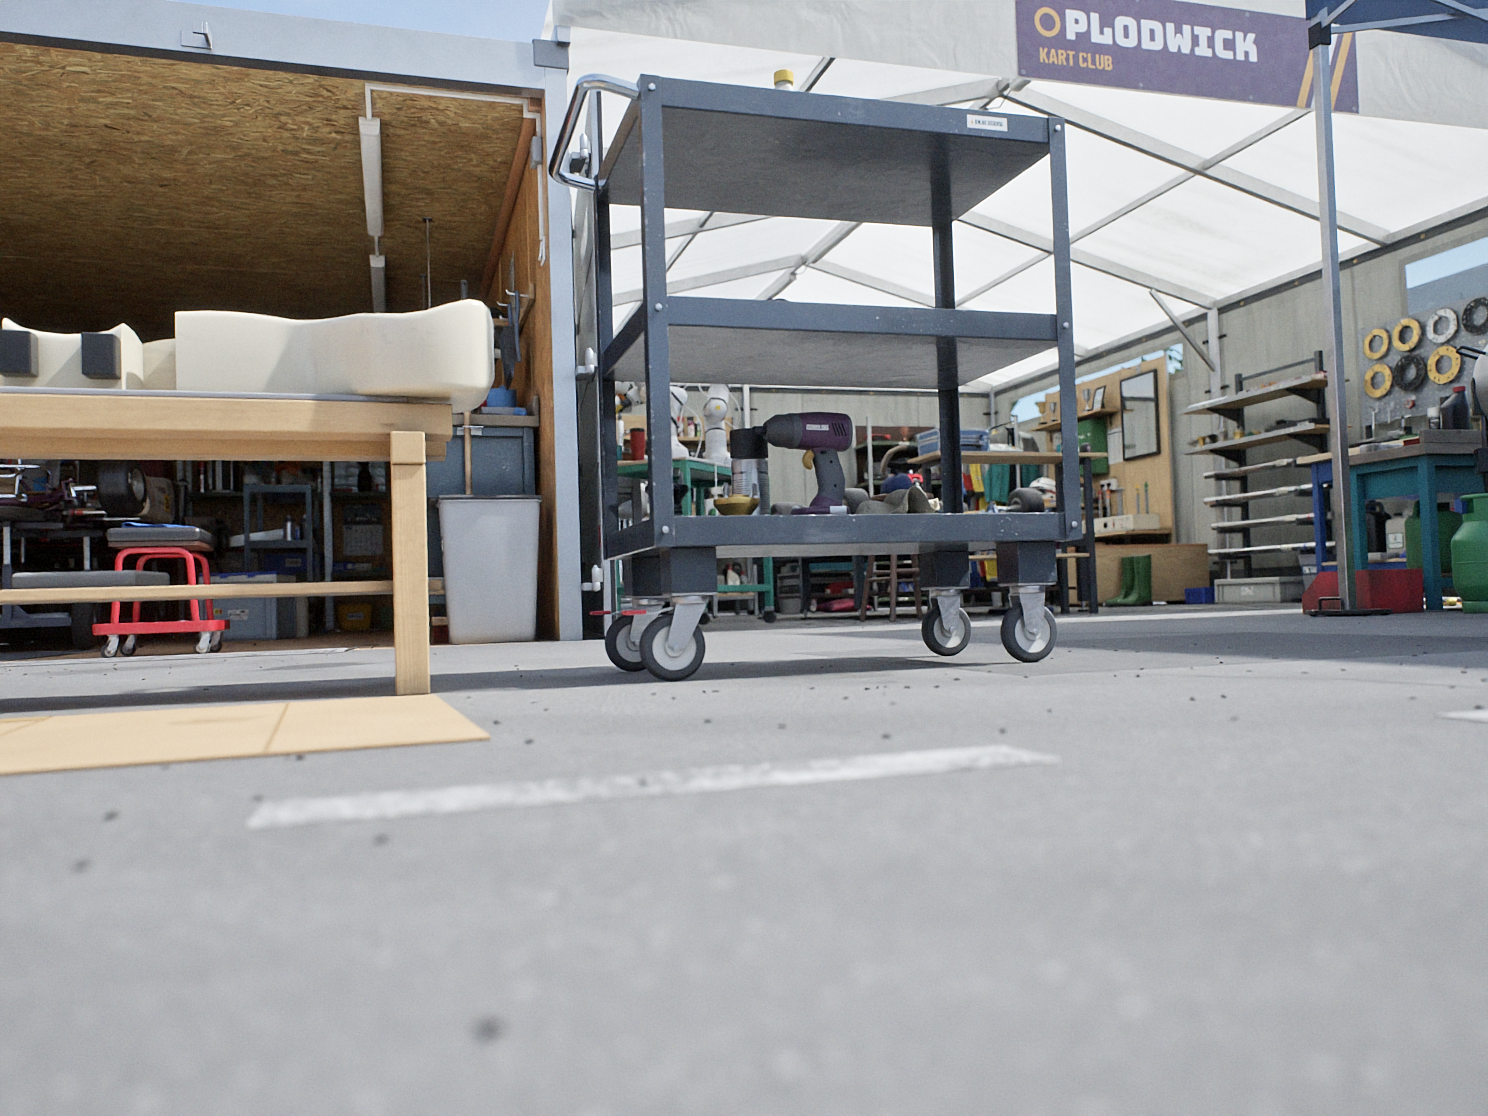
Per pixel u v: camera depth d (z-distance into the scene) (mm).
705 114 1680
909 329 1746
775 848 515
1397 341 6878
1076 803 602
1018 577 1812
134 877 502
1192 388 8847
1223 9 4872
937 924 388
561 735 1004
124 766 888
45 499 4692
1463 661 1573
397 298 6718
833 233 8700
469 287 6535
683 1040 292
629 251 7702
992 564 10775
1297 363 7702
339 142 4491
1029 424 11082
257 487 6494
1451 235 6672
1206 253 7862
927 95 6197
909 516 1730
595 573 3918
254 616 5979
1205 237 7618
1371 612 3889
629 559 1936
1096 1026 293
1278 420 7715
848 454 11295
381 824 607
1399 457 4286
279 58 3787
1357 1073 261
